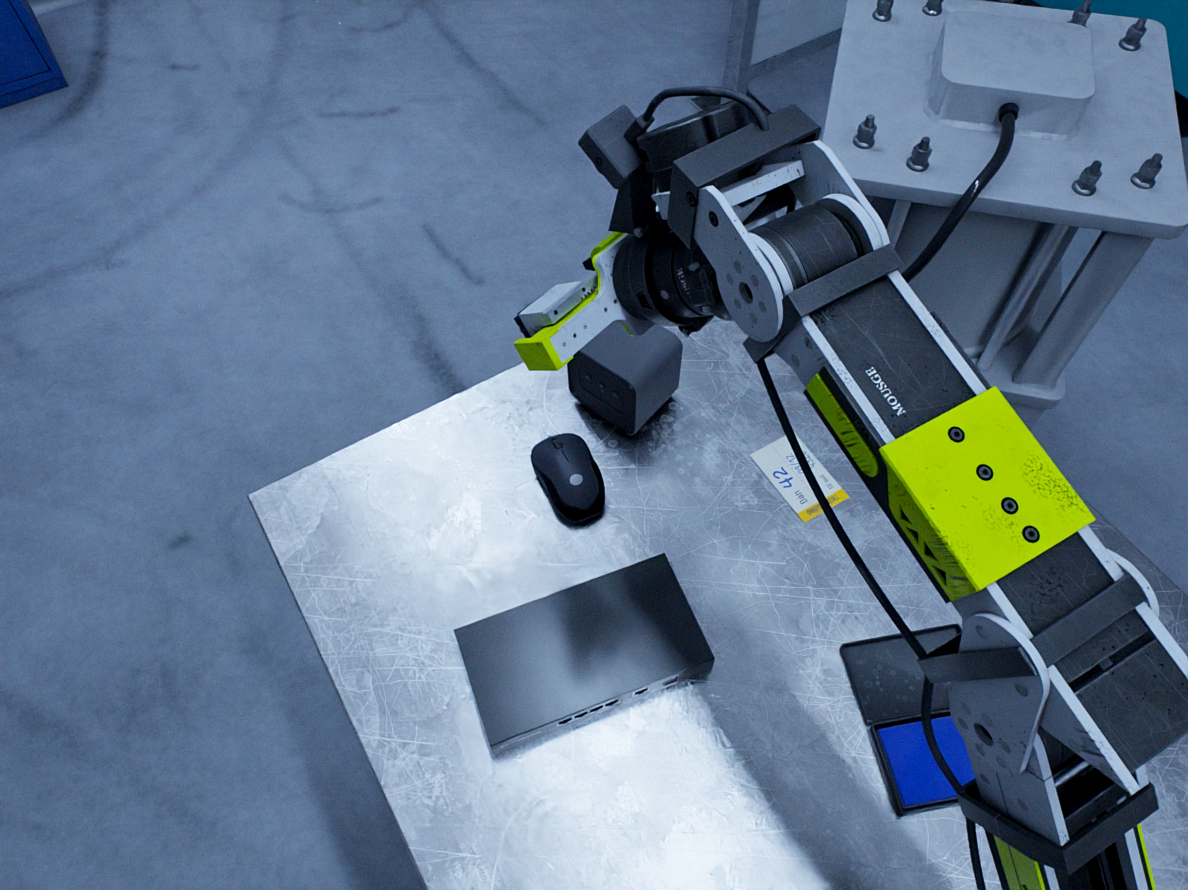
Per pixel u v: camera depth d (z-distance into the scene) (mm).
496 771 753
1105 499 1840
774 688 786
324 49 2726
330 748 1601
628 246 572
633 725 771
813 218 448
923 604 826
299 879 1488
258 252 2270
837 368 426
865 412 419
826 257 441
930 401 426
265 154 2472
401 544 870
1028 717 401
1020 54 1174
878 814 729
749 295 466
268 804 1552
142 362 2085
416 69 2665
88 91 2636
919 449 413
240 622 1734
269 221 2330
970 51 1180
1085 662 387
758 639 811
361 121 2540
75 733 1626
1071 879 512
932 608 823
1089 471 1876
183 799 1560
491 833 727
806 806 733
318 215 2338
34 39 2510
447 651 810
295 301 2178
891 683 784
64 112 2585
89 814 1551
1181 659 390
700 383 967
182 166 2451
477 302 2165
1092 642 391
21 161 2474
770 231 446
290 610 1745
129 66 2697
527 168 2420
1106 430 1930
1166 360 2028
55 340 2126
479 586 844
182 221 2336
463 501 894
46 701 1659
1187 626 810
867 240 450
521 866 714
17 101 2608
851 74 1254
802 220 448
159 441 1965
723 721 772
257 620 1735
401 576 851
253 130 2528
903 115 1204
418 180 2403
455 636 788
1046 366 1351
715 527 873
